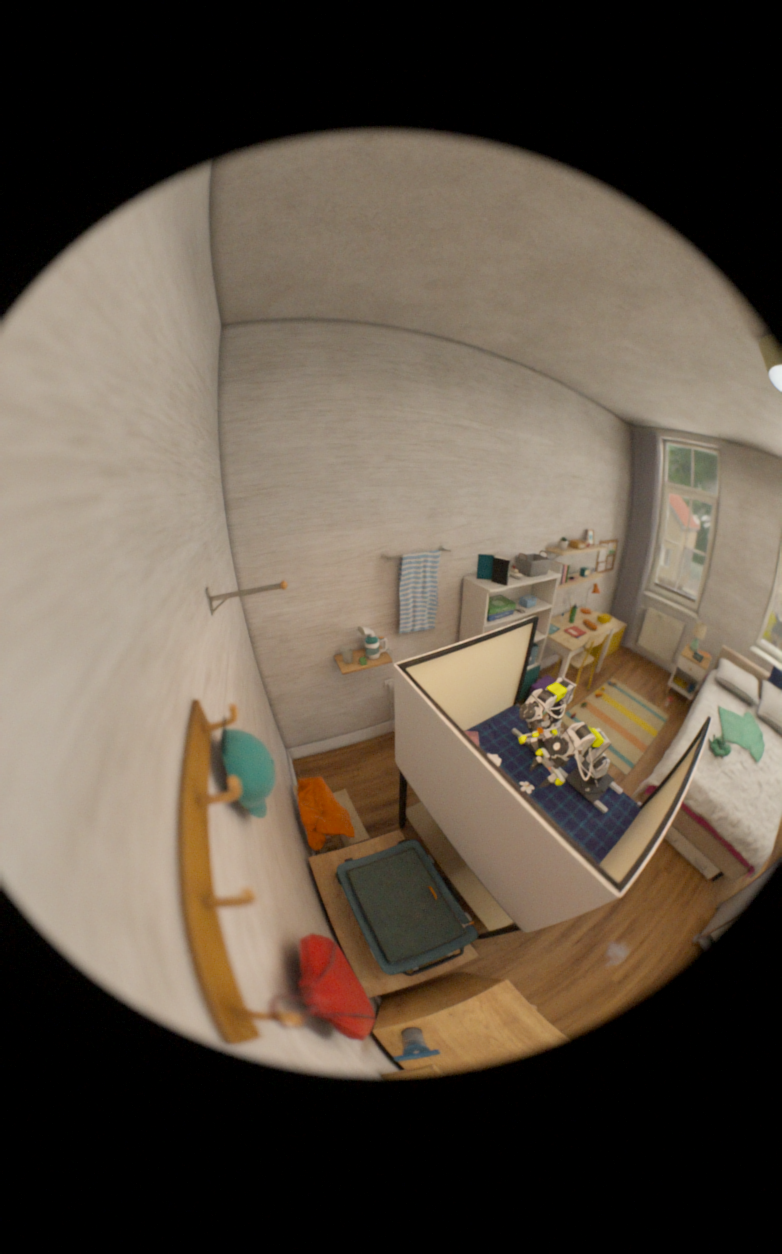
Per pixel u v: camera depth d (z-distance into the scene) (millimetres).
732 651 1515
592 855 667
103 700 204
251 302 813
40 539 127
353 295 910
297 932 404
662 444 2169
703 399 867
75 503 182
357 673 2100
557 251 355
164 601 452
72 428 148
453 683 1261
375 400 1458
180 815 265
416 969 486
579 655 2632
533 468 2052
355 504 1659
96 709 187
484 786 654
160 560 452
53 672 133
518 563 2163
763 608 1192
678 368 736
